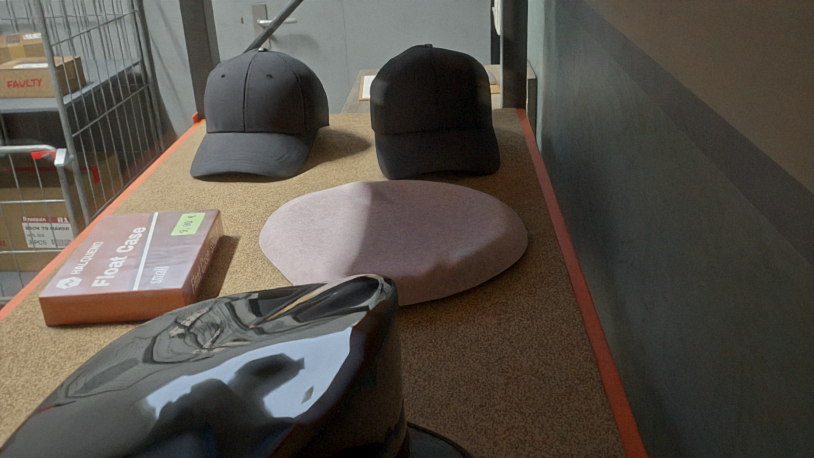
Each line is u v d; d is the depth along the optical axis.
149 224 0.797
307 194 0.871
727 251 0.436
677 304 0.536
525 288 0.698
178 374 0.429
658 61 0.570
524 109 1.252
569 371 0.578
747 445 0.413
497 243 0.730
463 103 0.992
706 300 0.474
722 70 0.437
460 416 0.535
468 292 0.696
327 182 0.975
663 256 0.569
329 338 0.396
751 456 0.408
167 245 0.747
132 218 0.815
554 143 1.153
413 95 0.986
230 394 0.391
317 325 0.416
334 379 0.364
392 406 0.406
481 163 0.968
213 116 1.039
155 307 0.671
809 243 0.335
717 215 0.451
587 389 0.556
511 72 1.235
